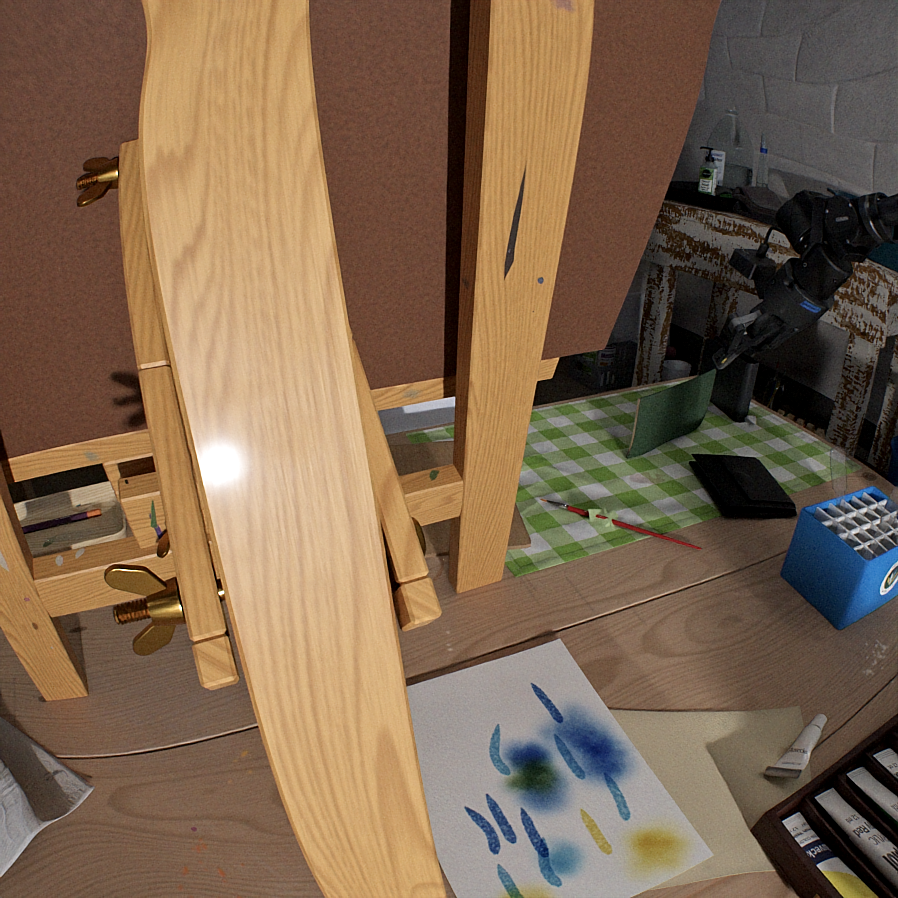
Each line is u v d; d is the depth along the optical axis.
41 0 0.172
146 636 0.166
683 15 0.254
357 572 0.174
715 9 0.254
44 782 0.353
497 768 0.401
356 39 0.228
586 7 0.206
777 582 0.554
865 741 0.353
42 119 0.190
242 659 0.167
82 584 0.347
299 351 0.156
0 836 0.318
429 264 0.326
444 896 0.213
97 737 0.408
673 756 0.405
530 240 0.287
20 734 0.386
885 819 0.325
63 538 0.609
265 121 0.142
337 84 0.241
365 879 0.197
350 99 0.248
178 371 0.146
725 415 0.844
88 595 0.357
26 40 0.175
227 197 0.143
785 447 0.767
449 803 0.380
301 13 0.137
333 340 0.158
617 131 0.307
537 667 0.473
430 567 0.578
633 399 0.890
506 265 0.292
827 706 0.425
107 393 0.308
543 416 0.845
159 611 0.160
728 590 0.547
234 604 0.162
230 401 0.152
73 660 0.413
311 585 0.169
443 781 0.393
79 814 0.337
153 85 0.129
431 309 0.349
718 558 0.586
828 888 0.277
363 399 0.193
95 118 0.204
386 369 0.370
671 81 0.291
